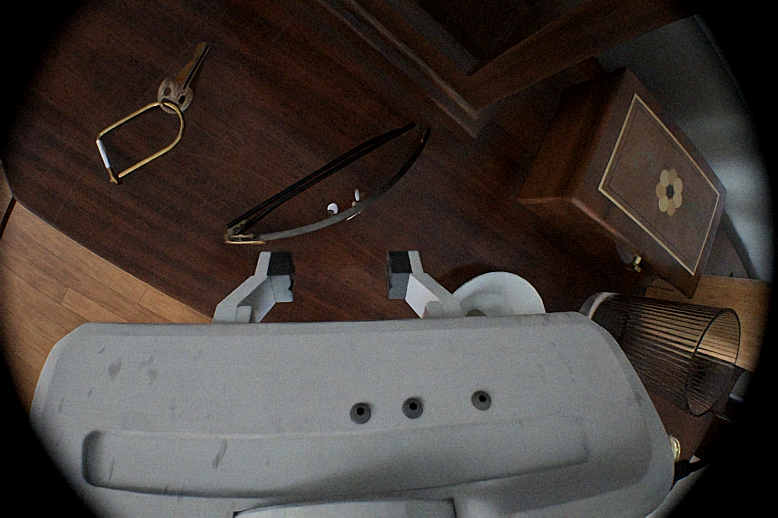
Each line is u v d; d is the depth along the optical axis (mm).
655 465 78
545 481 81
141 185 213
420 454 89
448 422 94
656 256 248
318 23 234
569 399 101
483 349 113
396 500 69
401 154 261
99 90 199
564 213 254
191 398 93
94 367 95
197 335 108
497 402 99
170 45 209
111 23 195
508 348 114
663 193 244
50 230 802
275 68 229
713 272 394
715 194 267
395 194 262
